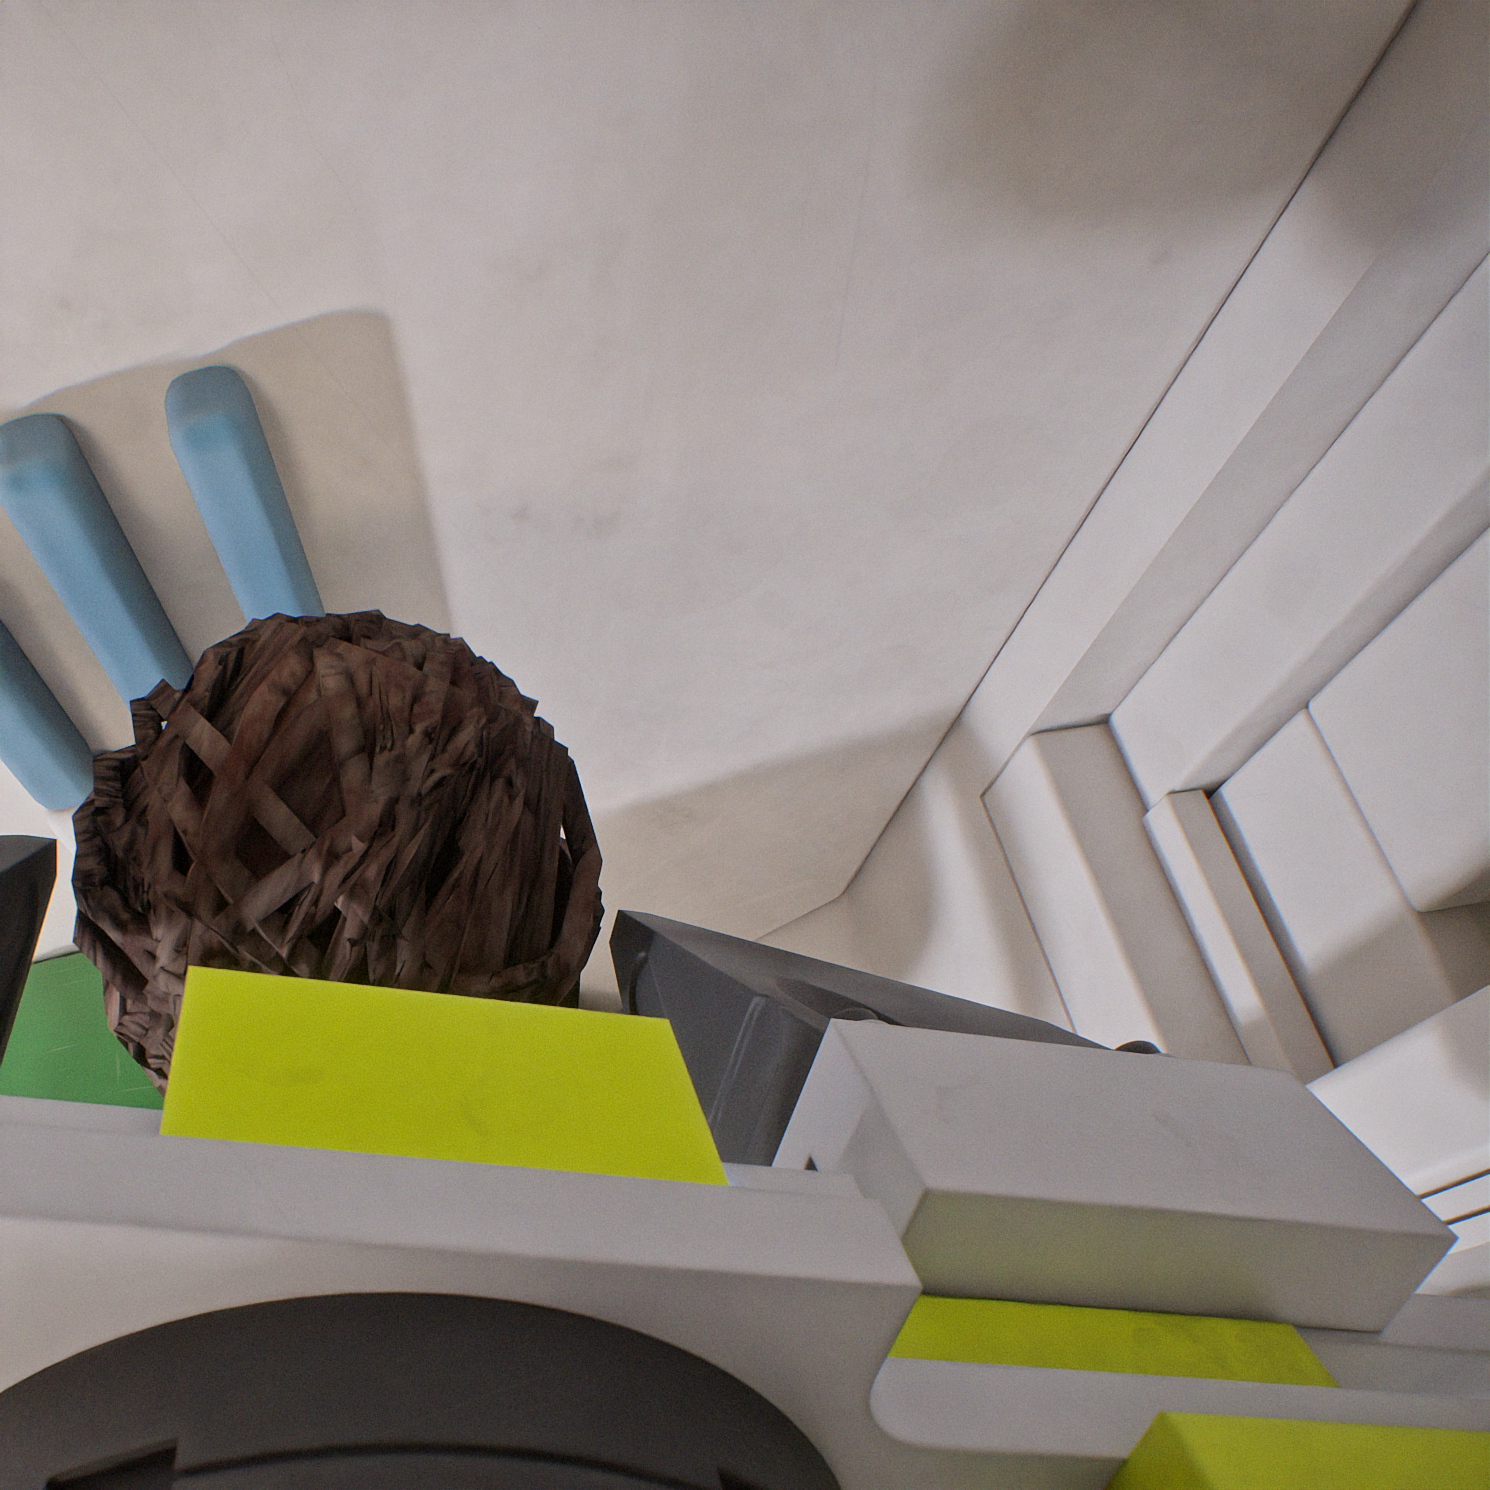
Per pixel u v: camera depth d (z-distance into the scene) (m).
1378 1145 0.144
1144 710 0.298
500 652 0.277
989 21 0.175
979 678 0.324
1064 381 0.238
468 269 0.194
